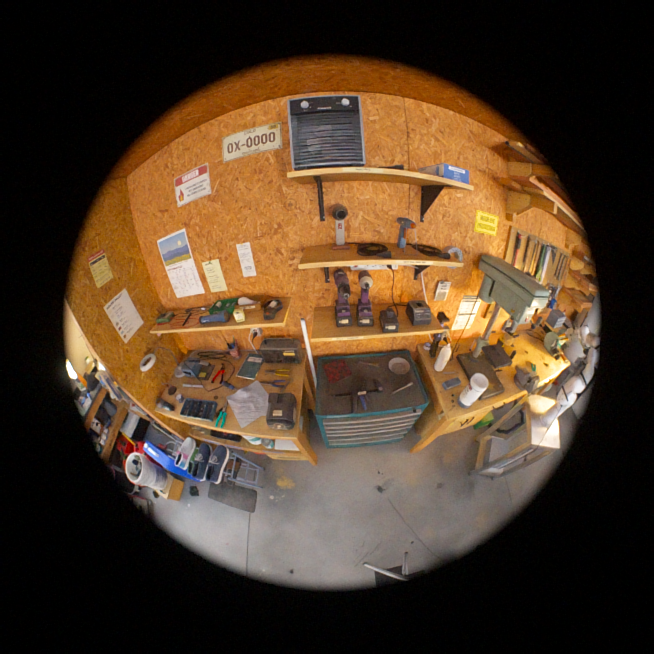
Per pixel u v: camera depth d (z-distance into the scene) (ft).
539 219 2.044
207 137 1.514
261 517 2.976
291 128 1.258
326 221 2.637
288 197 2.379
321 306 3.578
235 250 2.837
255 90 0.952
